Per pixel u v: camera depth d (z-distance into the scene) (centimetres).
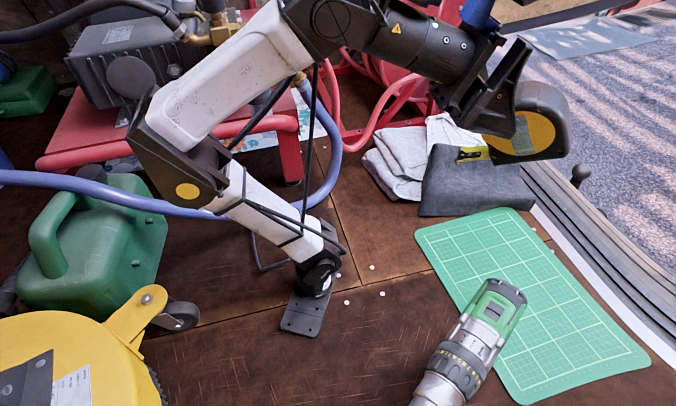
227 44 36.0
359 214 83.1
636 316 64.9
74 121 74.2
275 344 63.3
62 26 57.7
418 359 60.4
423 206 80.5
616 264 72.2
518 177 86.2
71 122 74.0
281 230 54.0
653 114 196.8
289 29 32.8
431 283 70.0
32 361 47.9
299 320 65.0
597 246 75.4
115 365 48.2
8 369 44.8
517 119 41.8
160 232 78.2
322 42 34.1
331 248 58.9
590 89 217.9
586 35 268.4
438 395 36.8
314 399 57.0
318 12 31.6
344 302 68.1
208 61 36.4
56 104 125.6
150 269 71.8
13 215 88.6
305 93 69.6
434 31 35.8
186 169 41.0
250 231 81.2
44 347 49.7
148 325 66.9
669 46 246.1
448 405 36.4
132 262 64.9
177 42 61.7
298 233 53.2
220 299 69.9
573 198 93.8
